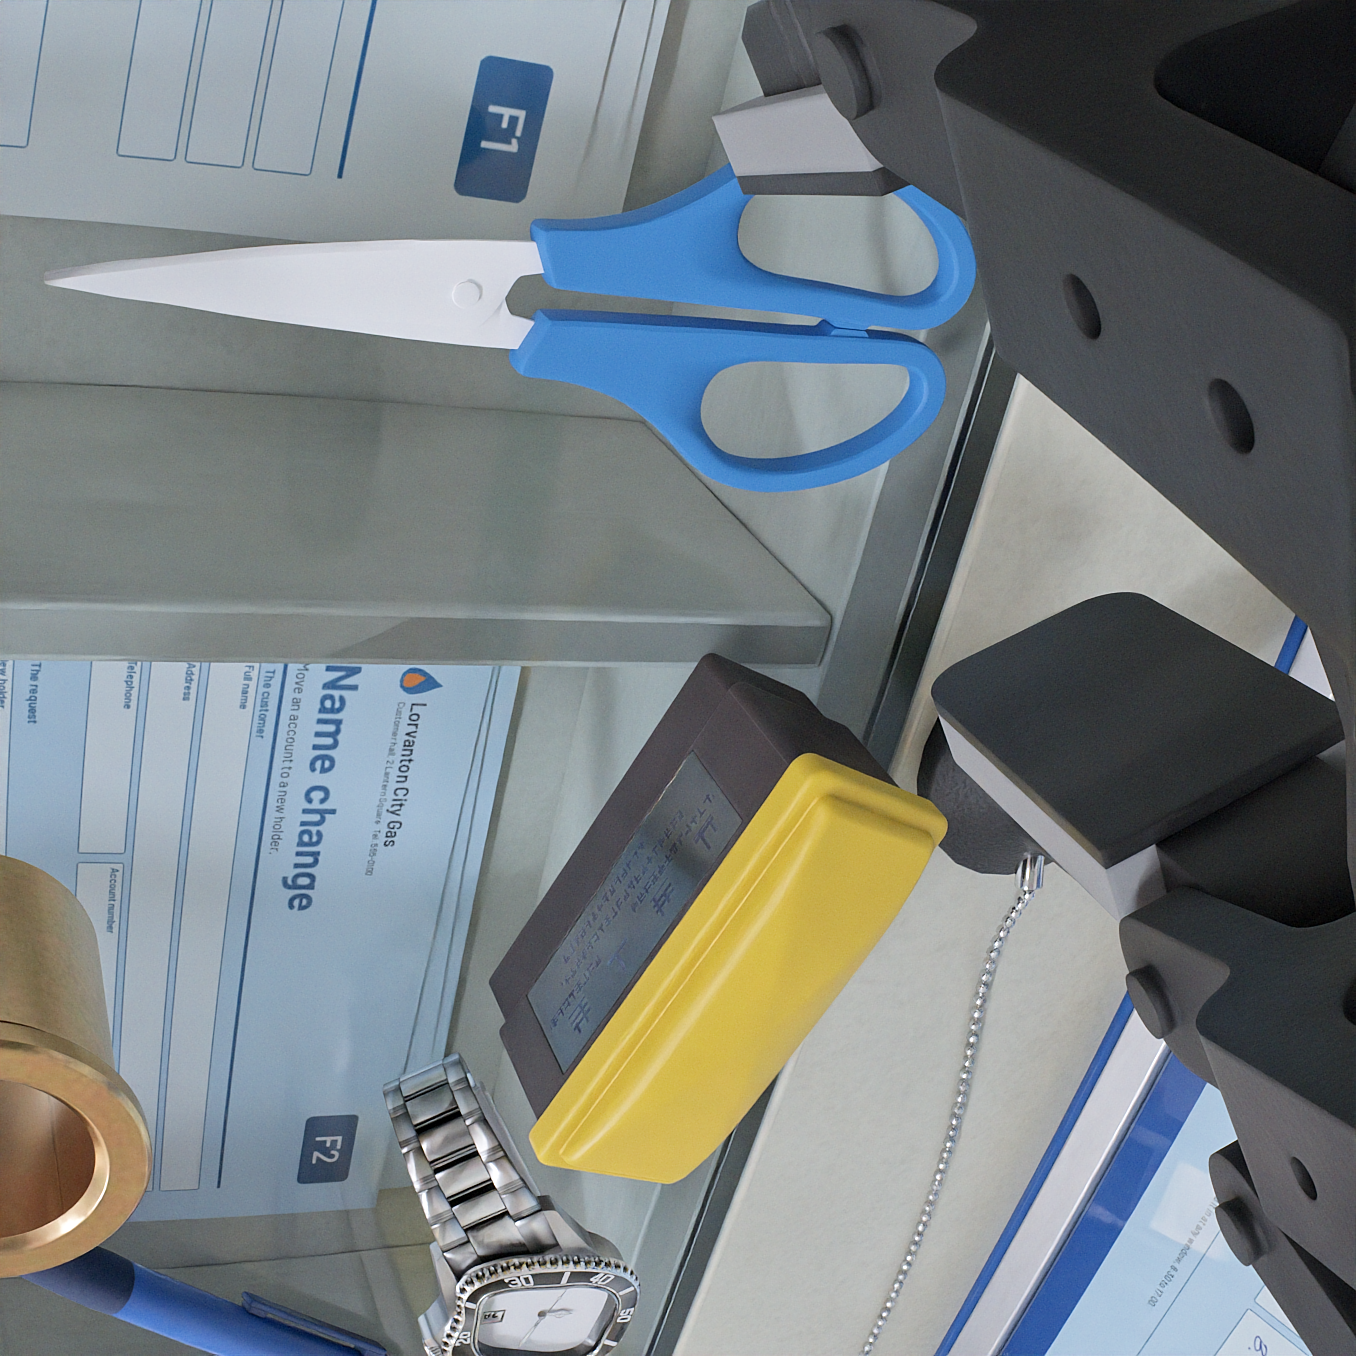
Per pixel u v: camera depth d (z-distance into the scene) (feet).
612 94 1.012
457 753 1.247
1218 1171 0.325
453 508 0.938
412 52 0.941
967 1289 1.356
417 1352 1.443
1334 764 0.336
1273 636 1.040
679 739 0.840
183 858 1.194
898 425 0.800
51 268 0.946
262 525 0.854
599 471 1.055
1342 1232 0.206
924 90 0.223
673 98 1.056
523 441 1.075
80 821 1.139
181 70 0.888
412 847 1.277
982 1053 1.153
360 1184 1.465
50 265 0.945
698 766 0.810
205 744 1.150
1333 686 0.194
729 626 0.972
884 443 0.798
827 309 0.742
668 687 1.139
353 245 0.644
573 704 1.294
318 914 1.274
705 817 0.791
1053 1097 1.231
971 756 0.414
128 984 1.234
